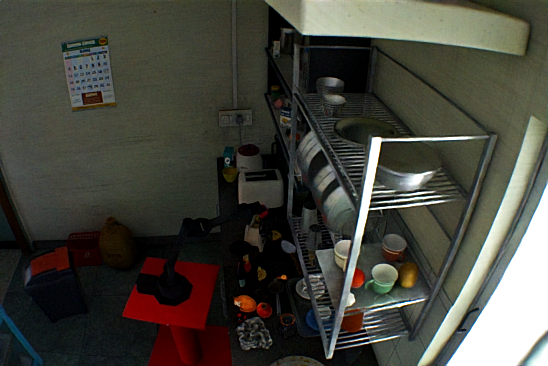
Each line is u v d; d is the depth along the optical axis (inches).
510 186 26.75
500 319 30.81
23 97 87.58
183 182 111.65
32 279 81.33
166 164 107.43
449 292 36.00
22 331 86.60
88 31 82.43
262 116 104.03
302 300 66.55
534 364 24.71
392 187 31.98
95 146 100.32
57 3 76.26
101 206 111.62
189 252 121.07
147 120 99.05
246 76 96.96
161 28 86.10
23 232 109.76
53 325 90.78
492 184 28.82
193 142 105.04
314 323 61.75
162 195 112.99
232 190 93.95
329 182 46.19
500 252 31.02
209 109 100.43
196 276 76.94
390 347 50.62
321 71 53.18
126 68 90.02
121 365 83.66
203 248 122.94
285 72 74.87
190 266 79.27
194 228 65.76
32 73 84.63
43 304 86.39
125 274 111.01
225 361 87.43
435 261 39.11
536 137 24.41
